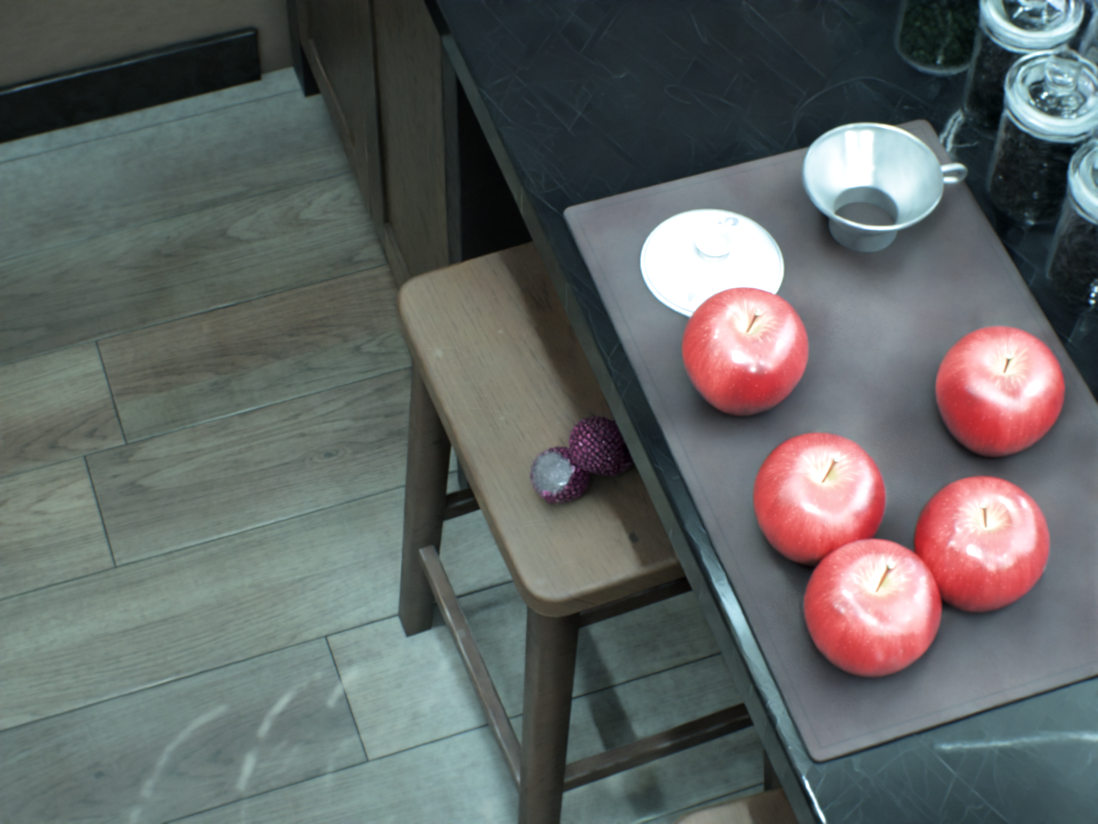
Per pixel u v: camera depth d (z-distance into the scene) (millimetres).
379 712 2244
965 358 1371
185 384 2481
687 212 1521
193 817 2172
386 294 2560
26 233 2607
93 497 2390
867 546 1287
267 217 2626
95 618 2302
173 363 2498
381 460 2424
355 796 2188
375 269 2582
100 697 2248
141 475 2408
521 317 1830
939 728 1299
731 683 2270
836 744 1288
